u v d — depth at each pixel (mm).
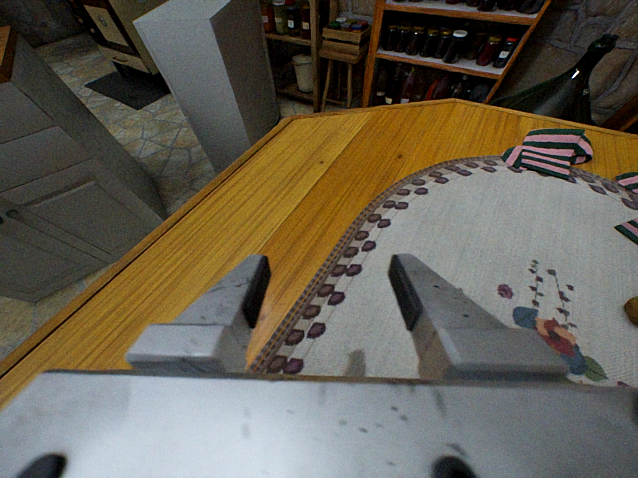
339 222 291
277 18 1494
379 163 350
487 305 224
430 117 411
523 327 212
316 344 213
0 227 803
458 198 301
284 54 1927
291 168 354
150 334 61
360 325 220
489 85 1340
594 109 1178
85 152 791
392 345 209
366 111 436
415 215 290
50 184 796
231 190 334
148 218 1108
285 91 1868
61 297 1078
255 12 1257
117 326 233
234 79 1079
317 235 282
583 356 197
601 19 976
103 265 1146
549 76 1181
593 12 976
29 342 228
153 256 277
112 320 236
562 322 212
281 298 240
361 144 378
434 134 383
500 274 241
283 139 397
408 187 317
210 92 1057
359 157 360
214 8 902
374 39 1301
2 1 2833
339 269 254
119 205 984
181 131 1817
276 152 378
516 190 304
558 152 330
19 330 1002
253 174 351
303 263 262
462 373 51
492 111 412
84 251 1037
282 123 425
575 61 1099
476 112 413
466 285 236
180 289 252
